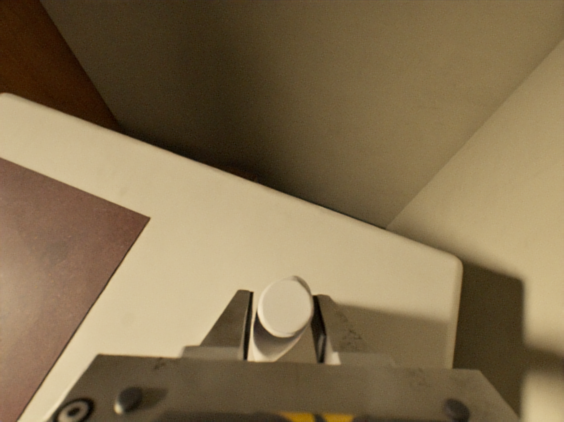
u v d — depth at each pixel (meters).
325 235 0.284
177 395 0.074
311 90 0.686
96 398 0.071
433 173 0.765
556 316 0.283
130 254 0.267
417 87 0.583
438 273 0.272
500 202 0.441
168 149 1.207
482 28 0.460
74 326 0.237
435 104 0.599
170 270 0.262
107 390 0.074
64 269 0.257
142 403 0.071
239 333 0.118
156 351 0.233
